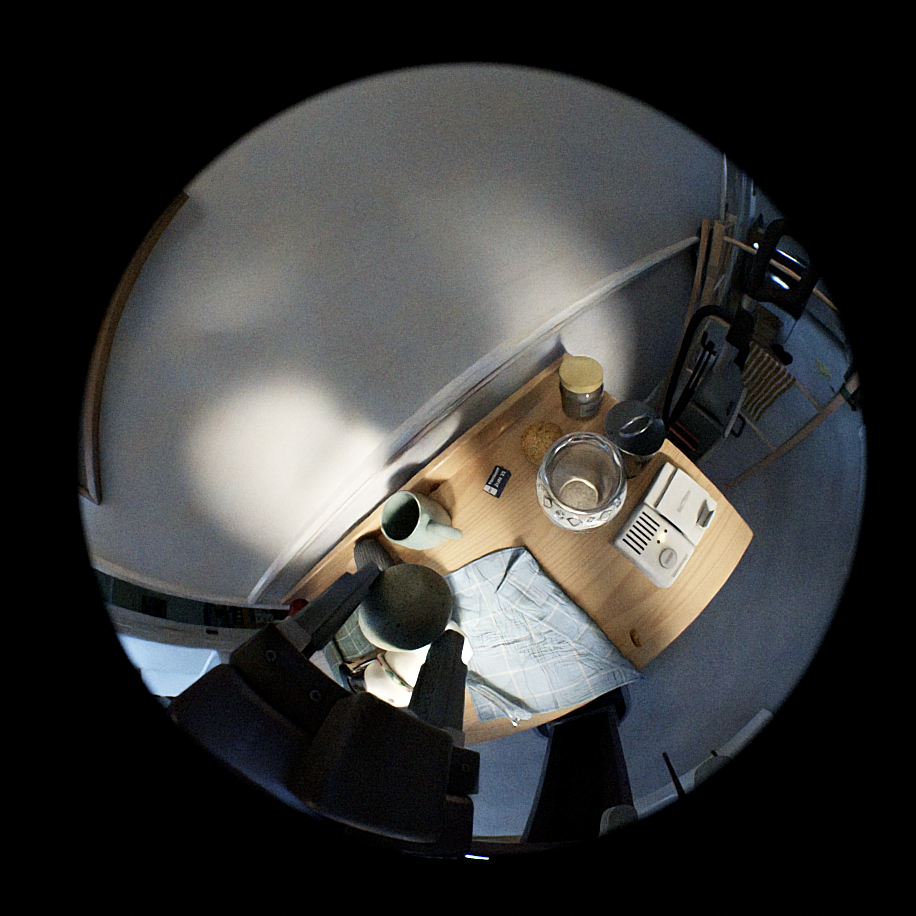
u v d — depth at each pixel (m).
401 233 0.135
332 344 0.180
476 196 0.129
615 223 0.195
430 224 0.139
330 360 0.190
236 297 0.090
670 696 0.382
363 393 0.239
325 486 0.293
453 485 0.380
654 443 0.201
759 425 0.621
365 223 0.113
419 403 0.294
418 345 0.235
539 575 0.257
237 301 0.093
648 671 0.511
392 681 0.163
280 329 0.138
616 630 0.194
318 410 0.217
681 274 0.367
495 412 0.346
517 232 0.177
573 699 0.167
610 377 0.545
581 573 0.247
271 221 0.065
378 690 0.150
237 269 0.075
